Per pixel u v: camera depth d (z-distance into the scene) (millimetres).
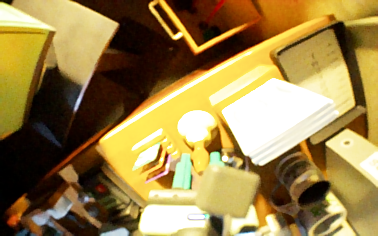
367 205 243
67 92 360
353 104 342
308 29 287
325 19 274
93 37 314
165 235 124
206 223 87
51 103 369
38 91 316
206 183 76
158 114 360
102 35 313
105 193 391
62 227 547
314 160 413
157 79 1236
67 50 321
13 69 200
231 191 74
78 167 416
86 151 397
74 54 326
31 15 274
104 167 392
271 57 301
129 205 412
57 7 276
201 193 76
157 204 149
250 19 642
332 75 317
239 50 838
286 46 273
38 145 1470
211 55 1183
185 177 195
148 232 124
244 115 227
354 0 191
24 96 267
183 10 890
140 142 374
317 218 340
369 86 298
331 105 145
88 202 470
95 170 392
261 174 425
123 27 1078
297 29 290
